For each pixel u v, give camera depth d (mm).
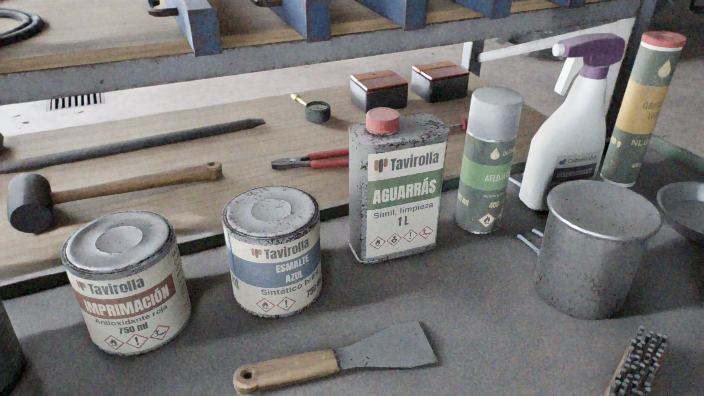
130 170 990
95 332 572
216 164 961
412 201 676
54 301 652
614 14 924
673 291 672
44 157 988
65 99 3110
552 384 555
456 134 1120
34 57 611
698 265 713
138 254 544
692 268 708
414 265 709
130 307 547
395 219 683
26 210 804
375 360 568
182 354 585
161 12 670
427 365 573
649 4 943
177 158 1029
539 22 868
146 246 555
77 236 566
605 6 907
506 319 630
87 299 542
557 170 768
